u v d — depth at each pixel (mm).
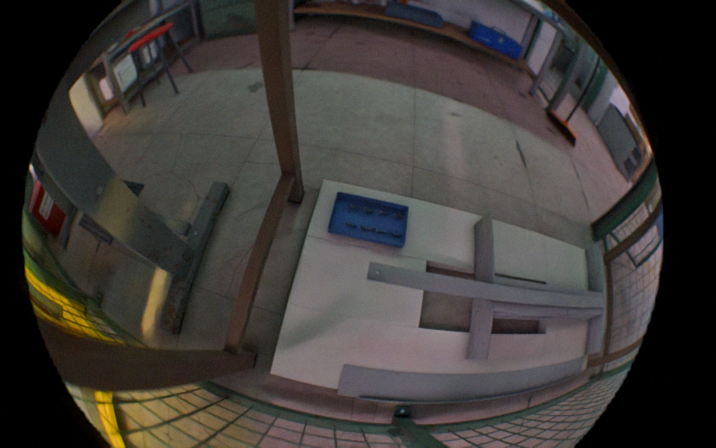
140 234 380
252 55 1178
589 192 921
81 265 569
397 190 785
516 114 1105
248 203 734
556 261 667
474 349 510
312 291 596
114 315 526
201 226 643
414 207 715
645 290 620
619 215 568
